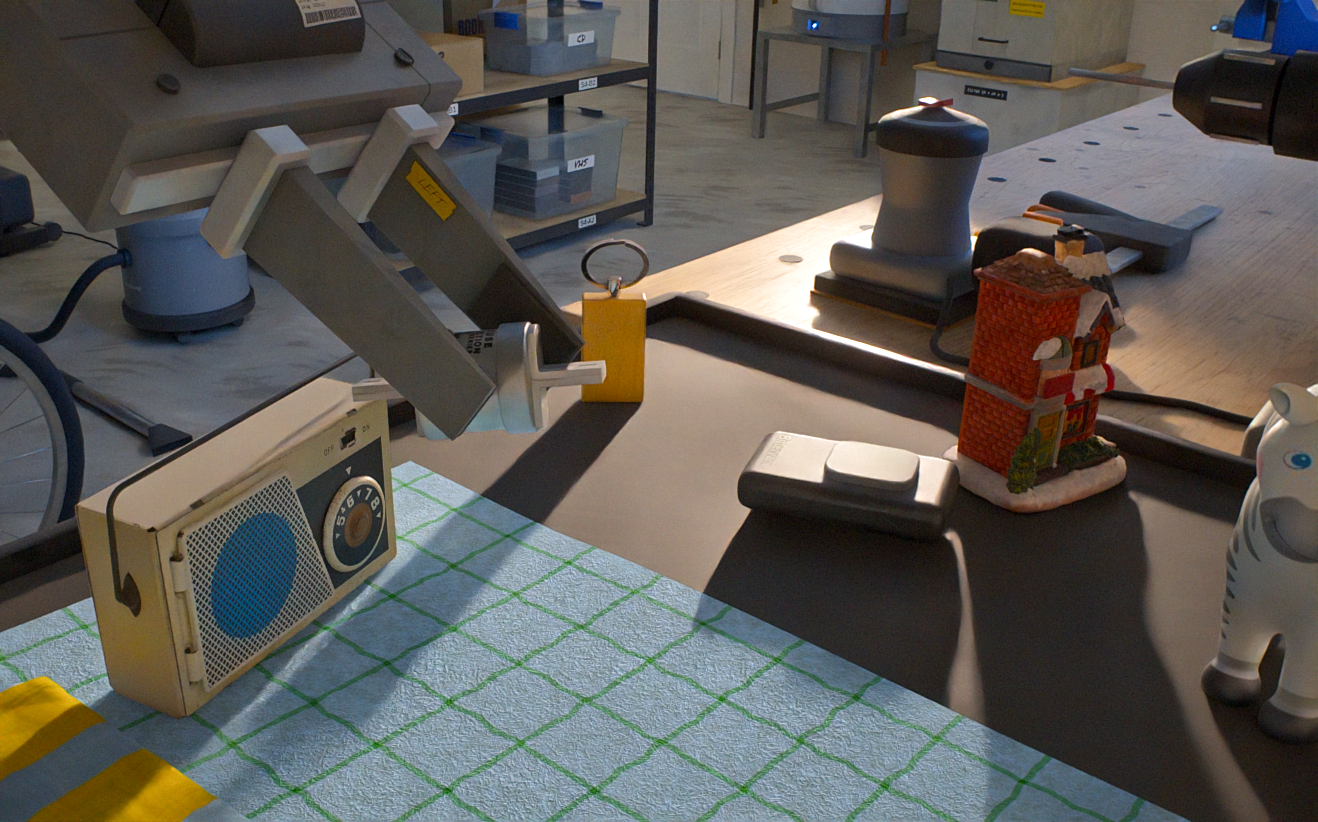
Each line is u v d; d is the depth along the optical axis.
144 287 3.260
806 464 0.492
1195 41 4.728
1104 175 1.258
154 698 0.378
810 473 0.486
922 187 0.855
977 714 0.384
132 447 2.779
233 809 0.336
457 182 0.359
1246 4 1.975
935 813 0.339
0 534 2.428
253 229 0.327
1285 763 0.359
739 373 0.628
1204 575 0.455
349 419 0.418
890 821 0.337
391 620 0.426
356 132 0.361
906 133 0.843
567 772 0.356
